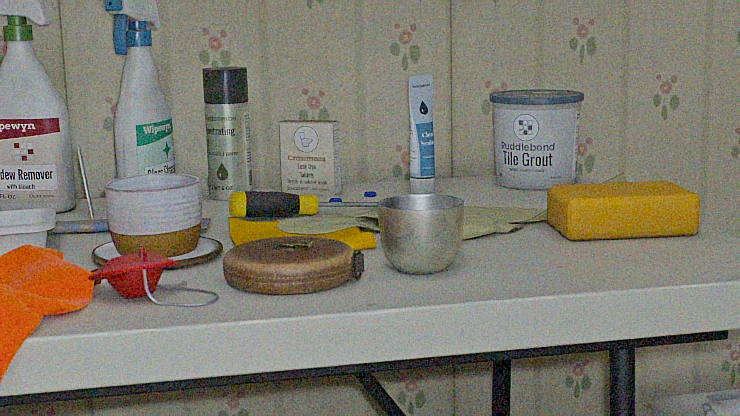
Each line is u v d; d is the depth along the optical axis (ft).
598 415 5.333
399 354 2.853
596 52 4.970
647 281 3.035
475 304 2.872
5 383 2.656
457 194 4.431
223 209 4.228
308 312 2.812
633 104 5.056
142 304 2.923
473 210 4.055
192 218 3.364
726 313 3.031
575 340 2.951
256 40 4.644
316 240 3.218
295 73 4.705
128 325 2.735
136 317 2.803
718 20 5.063
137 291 2.908
